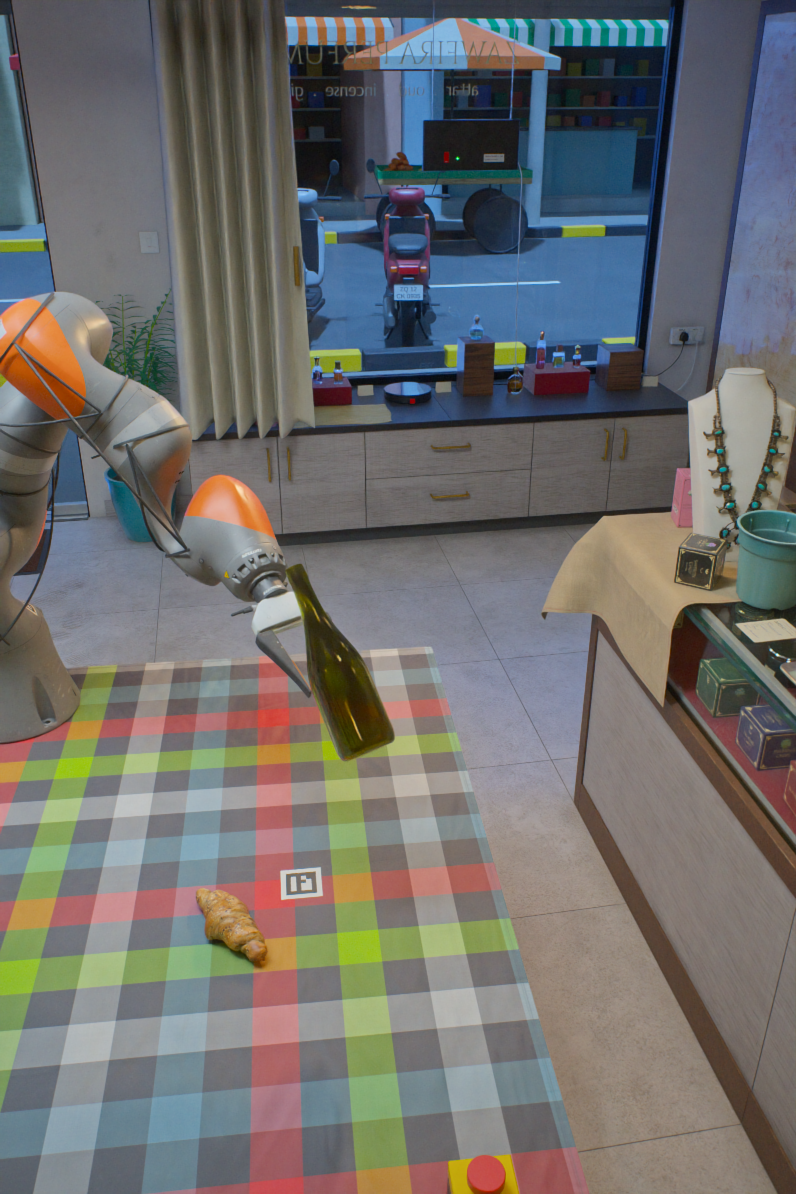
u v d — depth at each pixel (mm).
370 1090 1199
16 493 1672
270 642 1456
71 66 3874
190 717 1906
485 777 2930
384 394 4463
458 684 3384
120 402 1502
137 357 4409
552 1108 1177
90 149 4013
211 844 1587
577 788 2784
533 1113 1171
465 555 4311
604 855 2609
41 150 3985
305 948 1396
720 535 2168
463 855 1564
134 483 1538
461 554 4320
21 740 1841
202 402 3943
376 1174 1106
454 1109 1176
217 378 3822
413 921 1441
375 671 2055
